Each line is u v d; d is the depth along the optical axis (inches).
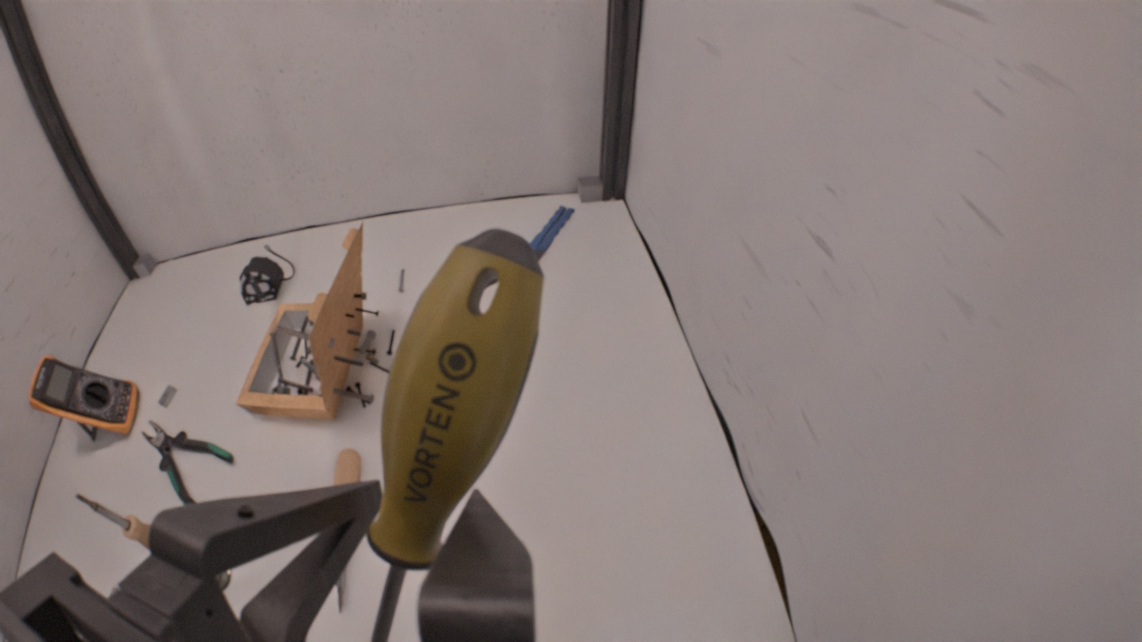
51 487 12.93
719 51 14.99
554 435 19.07
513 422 19.46
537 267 4.69
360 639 12.51
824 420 11.94
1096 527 3.14
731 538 15.80
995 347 6.05
